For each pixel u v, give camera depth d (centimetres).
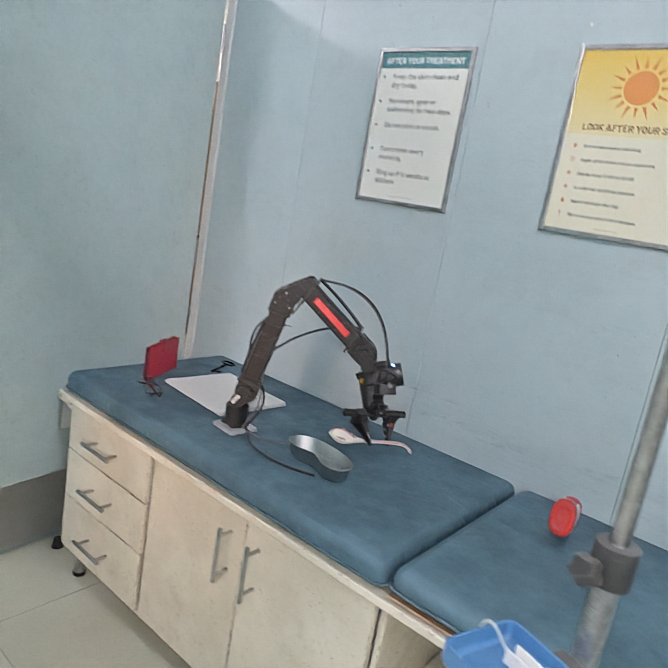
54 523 220.0
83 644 174.3
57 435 211.8
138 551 170.0
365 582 120.0
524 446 162.3
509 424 164.7
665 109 136.3
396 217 183.7
